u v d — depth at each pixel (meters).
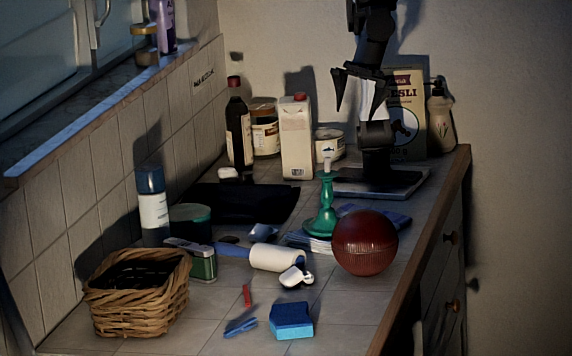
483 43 3.266
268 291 2.564
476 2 3.239
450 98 3.331
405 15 3.293
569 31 3.203
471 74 3.299
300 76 3.411
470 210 3.411
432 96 3.283
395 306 2.447
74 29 2.866
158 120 2.989
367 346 2.302
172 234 2.811
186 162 3.170
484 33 3.258
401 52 3.326
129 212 2.828
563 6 3.188
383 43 2.732
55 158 2.434
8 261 2.292
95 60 2.917
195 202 3.042
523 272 3.428
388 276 2.589
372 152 3.066
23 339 2.041
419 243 2.735
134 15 3.190
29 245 2.371
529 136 3.311
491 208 3.396
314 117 3.437
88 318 2.502
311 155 3.161
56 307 2.480
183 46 3.164
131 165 2.837
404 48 3.320
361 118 3.021
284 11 3.367
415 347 2.850
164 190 2.684
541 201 3.356
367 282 2.569
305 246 2.755
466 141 3.356
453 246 3.259
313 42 3.374
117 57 3.037
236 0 3.389
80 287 2.586
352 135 3.427
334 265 2.663
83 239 2.599
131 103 2.833
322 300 2.504
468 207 3.410
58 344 2.399
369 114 2.762
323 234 2.761
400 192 3.002
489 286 3.464
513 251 3.417
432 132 3.293
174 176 3.091
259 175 3.241
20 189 2.335
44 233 2.430
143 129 2.902
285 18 3.372
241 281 2.621
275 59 3.414
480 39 3.265
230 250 2.697
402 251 2.706
